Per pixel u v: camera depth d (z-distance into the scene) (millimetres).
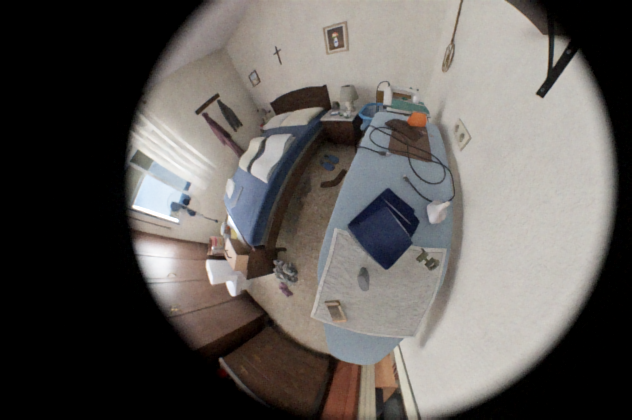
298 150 964
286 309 425
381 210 241
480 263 118
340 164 1405
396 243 205
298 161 1013
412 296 149
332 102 1164
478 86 154
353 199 273
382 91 886
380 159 332
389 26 264
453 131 369
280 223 798
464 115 280
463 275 146
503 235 91
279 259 778
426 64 521
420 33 262
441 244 211
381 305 141
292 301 520
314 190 1229
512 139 89
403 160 331
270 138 857
